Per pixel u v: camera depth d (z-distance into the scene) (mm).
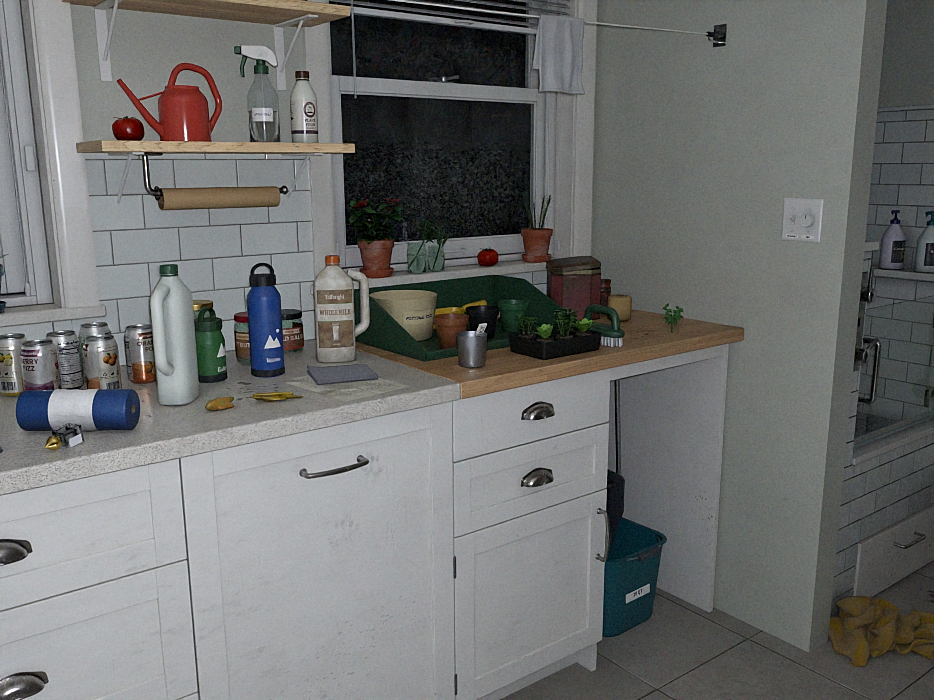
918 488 2816
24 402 1470
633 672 2345
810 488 2360
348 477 1738
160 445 1450
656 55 2578
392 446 1792
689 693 2251
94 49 1864
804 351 2318
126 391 1490
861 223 2219
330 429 1684
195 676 1594
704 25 2431
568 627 2236
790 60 2237
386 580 1842
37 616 1402
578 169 2783
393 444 1793
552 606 2184
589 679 2314
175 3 1817
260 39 2084
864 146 2166
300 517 1685
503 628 2088
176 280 1643
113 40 1884
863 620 2471
